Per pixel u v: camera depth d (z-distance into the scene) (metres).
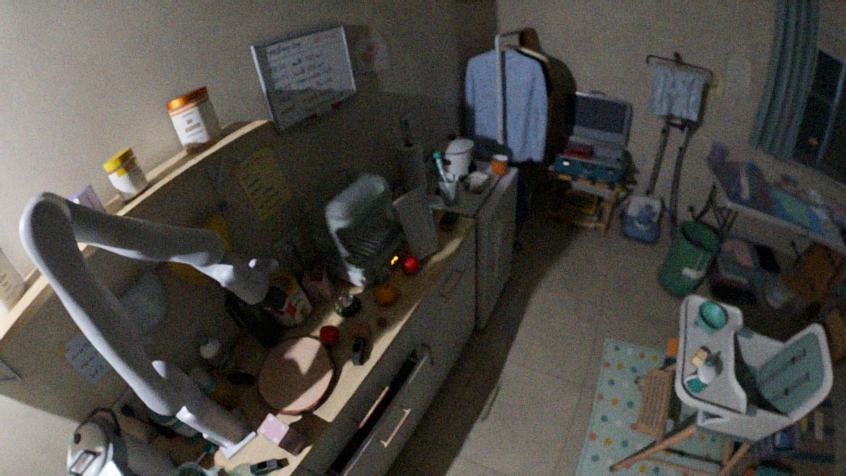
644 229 2.136
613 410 1.294
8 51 0.176
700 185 2.004
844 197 0.981
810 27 0.606
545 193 2.847
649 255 2.056
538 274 2.108
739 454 0.606
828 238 0.856
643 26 1.582
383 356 0.875
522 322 1.834
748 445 0.572
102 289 0.338
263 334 0.865
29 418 0.295
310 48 0.895
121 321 0.372
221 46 0.650
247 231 0.911
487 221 1.295
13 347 0.291
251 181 0.878
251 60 0.746
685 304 0.869
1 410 0.219
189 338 0.782
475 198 1.400
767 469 0.601
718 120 1.621
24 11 0.167
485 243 1.366
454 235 1.223
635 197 2.196
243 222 0.890
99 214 0.348
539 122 1.752
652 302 1.741
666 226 2.264
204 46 0.609
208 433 0.576
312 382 0.784
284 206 1.018
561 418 1.338
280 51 0.806
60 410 0.391
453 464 1.257
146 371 0.415
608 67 1.941
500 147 1.898
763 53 1.074
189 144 0.585
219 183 0.761
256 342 0.932
